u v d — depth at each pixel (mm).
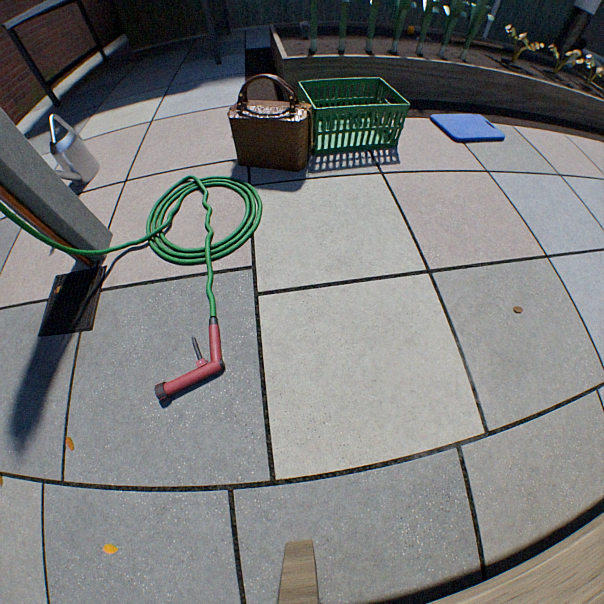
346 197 846
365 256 731
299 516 446
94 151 1098
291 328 636
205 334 633
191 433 524
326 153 968
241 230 788
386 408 541
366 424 527
